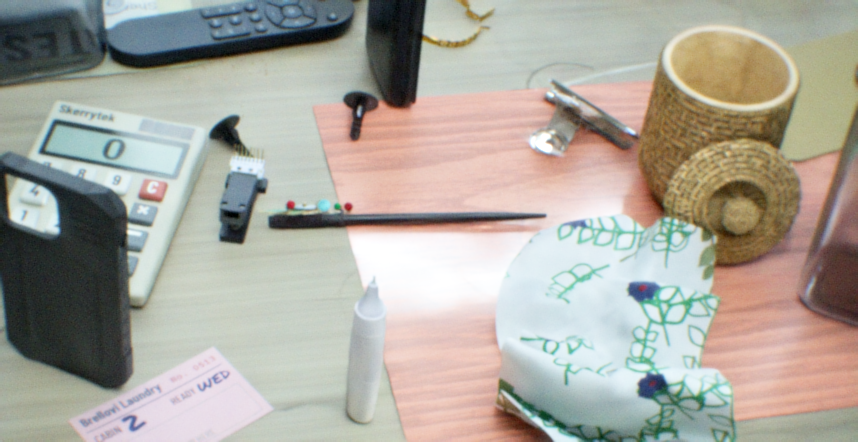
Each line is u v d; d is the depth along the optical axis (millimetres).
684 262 1091
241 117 1199
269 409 1016
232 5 1259
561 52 1278
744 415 1042
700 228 1092
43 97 1198
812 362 1077
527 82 1250
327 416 1018
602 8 1320
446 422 1020
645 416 986
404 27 1161
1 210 951
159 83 1218
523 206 1156
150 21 1240
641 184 1180
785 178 1096
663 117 1110
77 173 1108
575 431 1017
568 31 1296
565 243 1101
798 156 1210
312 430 1010
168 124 1149
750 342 1085
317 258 1109
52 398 1012
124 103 1200
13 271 981
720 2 1337
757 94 1154
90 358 1006
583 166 1189
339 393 1032
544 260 1096
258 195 1146
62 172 923
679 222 1082
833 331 1097
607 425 994
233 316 1068
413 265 1109
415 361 1052
